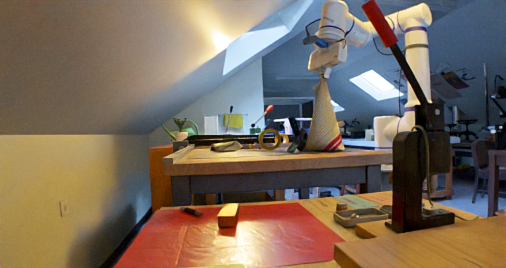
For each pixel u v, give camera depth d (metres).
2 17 0.554
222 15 1.517
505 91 2.015
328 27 1.051
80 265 1.580
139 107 2.158
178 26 1.283
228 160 0.810
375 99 7.873
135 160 3.039
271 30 3.417
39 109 1.054
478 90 4.654
